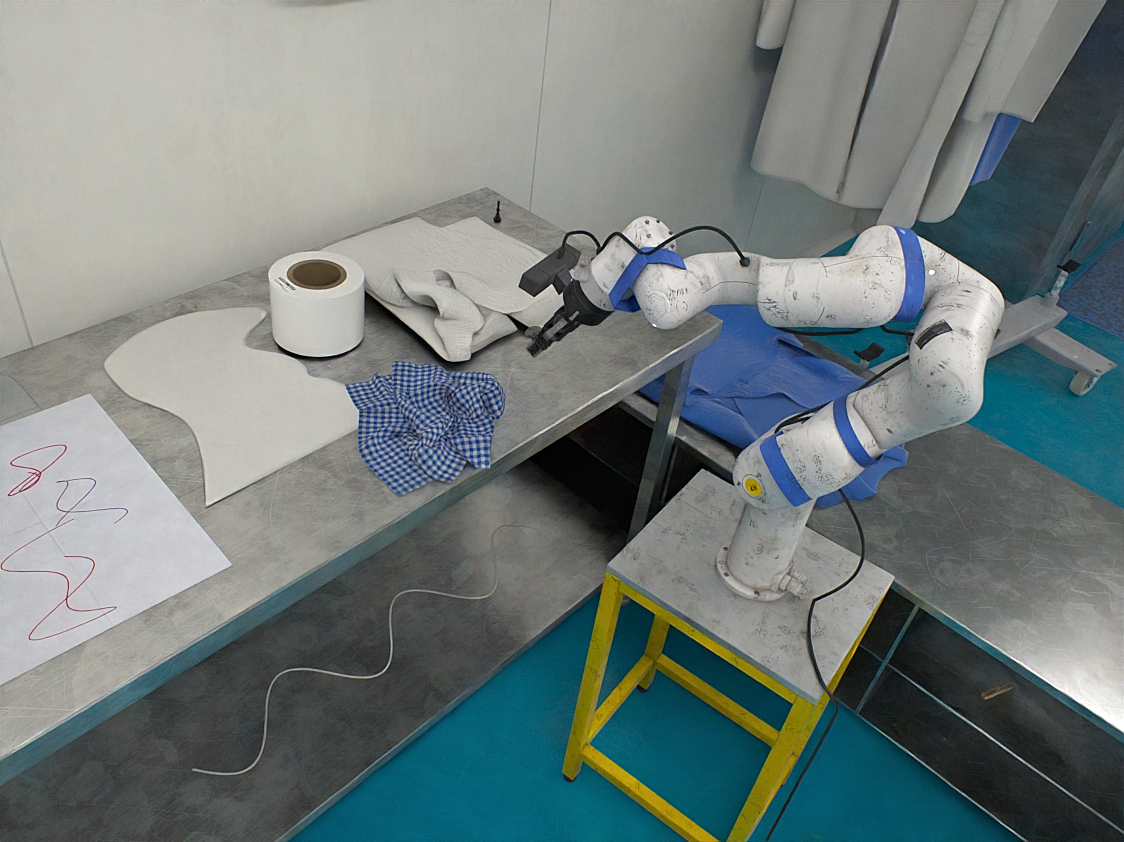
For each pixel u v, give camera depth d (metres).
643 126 2.411
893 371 2.799
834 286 1.065
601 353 1.590
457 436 1.344
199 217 1.578
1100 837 1.859
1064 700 1.633
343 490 1.273
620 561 1.470
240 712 1.703
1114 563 1.892
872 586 1.489
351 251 1.726
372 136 1.765
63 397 1.354
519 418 1.433
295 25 1.525
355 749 1.672
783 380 2.235
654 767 1.928
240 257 1.683
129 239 1.503
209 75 1.460
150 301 1.592
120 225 1.479
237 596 1.118
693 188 2.770
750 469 1.240
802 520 1.354
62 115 1.327
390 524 1.242
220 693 1.728
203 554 1.160
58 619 1.065
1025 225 3.428
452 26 1.770
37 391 1.357
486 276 1.721
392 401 1.413
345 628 1.870
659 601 1.425
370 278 1.605
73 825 1.516
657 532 1.528
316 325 1.448
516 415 1.437
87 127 1.362
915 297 1.066
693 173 2.724
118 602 1.092
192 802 1.566
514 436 1.399
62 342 1.450
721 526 1.555
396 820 1.782
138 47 1.357
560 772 1.896
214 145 1.529
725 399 2.163
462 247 1.796
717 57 2.501
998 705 1.848
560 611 1.963
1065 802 1.910
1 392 1.347
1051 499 2.025
